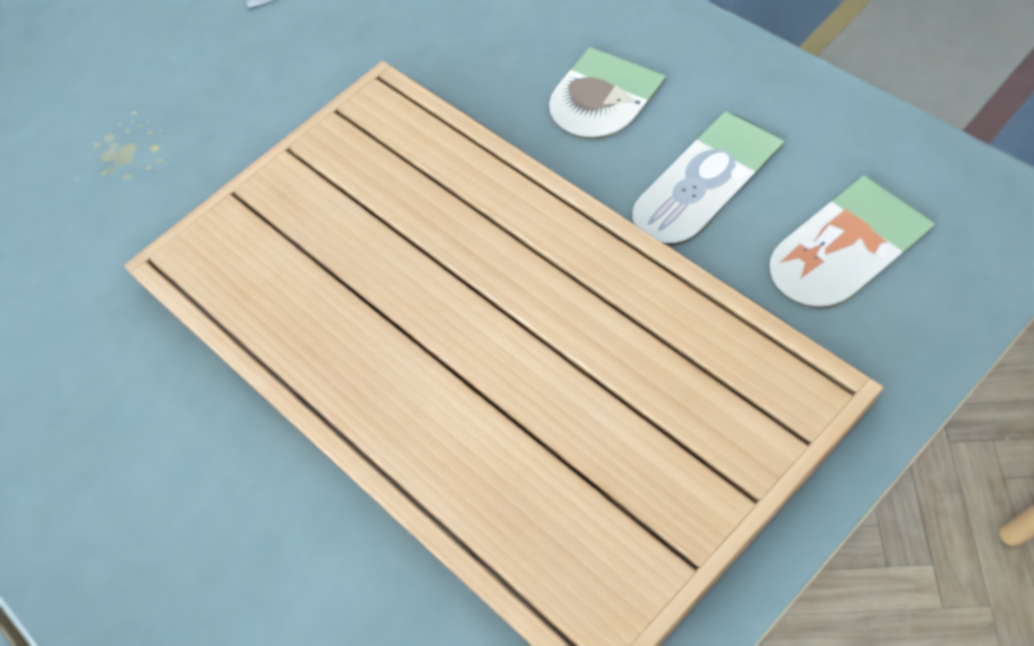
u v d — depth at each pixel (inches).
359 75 31.03
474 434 23.36
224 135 30.48
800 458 22.11
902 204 26.13
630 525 21.83
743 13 69.90
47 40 33.60
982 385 54.59
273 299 25.95
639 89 29.16
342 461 23.44
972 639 48.32
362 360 24.72
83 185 30.18
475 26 31.46
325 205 27.27
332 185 28.20
